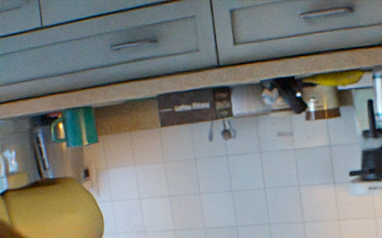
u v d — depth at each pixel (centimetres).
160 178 240.3
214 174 234.1
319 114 205.1
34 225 11.0
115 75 169.7
